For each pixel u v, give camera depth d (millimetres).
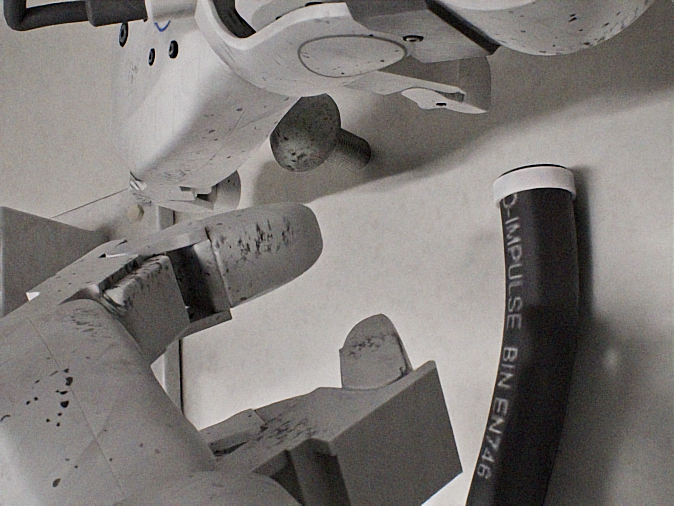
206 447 208
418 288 420
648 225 372
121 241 302
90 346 226
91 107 553
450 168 423
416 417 239
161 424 207
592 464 367
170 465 198
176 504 175
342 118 458
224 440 306
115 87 361
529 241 368
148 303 274
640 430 360
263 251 298
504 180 377
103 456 200
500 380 367
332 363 437
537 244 367
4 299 454
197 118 322
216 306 298
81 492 194
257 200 477
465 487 393
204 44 308
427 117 433
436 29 259
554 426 361
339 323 439
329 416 233
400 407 235
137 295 271
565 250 368
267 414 316
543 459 360
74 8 289
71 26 575
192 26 310
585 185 388
